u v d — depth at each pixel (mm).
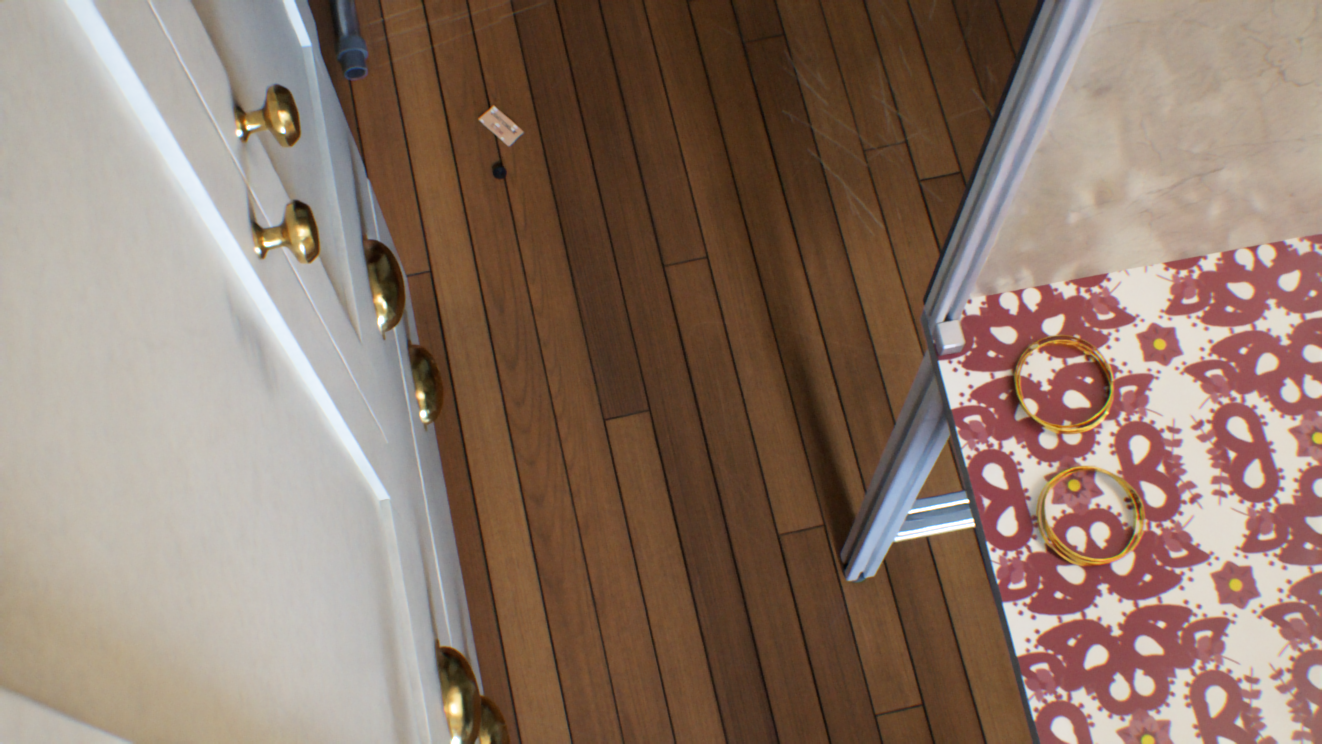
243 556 709
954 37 2184
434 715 1249
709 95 2159
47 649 434
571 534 1964
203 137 780
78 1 603
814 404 2015
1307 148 1081
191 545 618
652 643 1920
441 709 1326
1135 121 990
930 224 2094
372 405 1270
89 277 554
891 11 2198
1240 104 996
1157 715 1123
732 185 2115
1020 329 1218
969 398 1200
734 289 2067
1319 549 1160
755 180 2117
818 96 2156
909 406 1390
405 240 2094
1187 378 1204
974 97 2154
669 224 2097
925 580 1941
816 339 2043
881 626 1923
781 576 1945
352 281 1318
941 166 2121
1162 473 1180
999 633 1920
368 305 1426
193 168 738
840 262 2078
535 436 2005
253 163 920
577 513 1972
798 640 1919
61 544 464
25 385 462
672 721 1890
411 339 1831
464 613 1765
